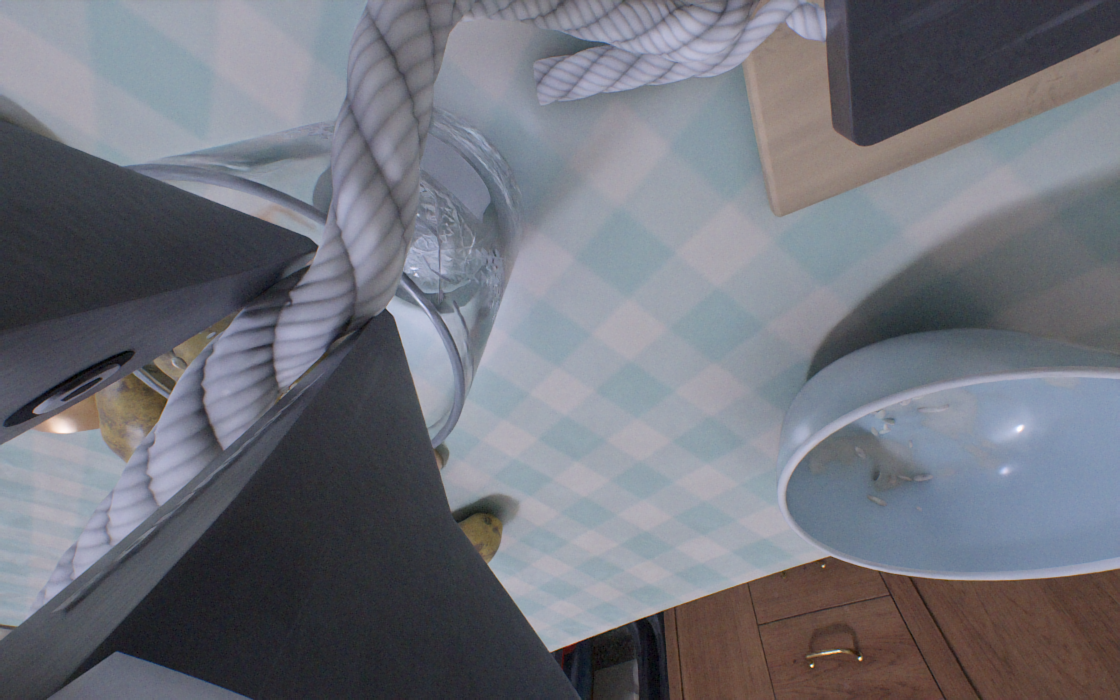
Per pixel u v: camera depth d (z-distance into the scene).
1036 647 0.975
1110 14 0.107
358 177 0.059
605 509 0.298
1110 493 0.173
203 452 0.065
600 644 2.443
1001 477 0.195
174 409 0.063
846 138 0.136
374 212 0.060
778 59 0.126
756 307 0.187
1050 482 0.185
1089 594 0.963
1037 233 0.159
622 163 0.157
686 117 0.146
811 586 1.327
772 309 0.187
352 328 0.067
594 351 0.213
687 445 0.248
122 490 0.066
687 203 0.163
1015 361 0.131
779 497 0.175
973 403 0.193
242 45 0.152
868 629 1.174
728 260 0.175
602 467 0.270
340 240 0.061
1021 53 0.111
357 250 0.061
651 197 0.164
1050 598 0.992
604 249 0.179
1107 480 0.173
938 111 0.118
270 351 0.063
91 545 0.072
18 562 0.445
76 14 0.155
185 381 0.063
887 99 0.117
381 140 0.059
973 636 1.041
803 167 0.142
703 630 1.542
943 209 0.156
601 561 0.344
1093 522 0.176
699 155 0.153
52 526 0.396
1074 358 0.129
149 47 0.157
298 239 0.064
